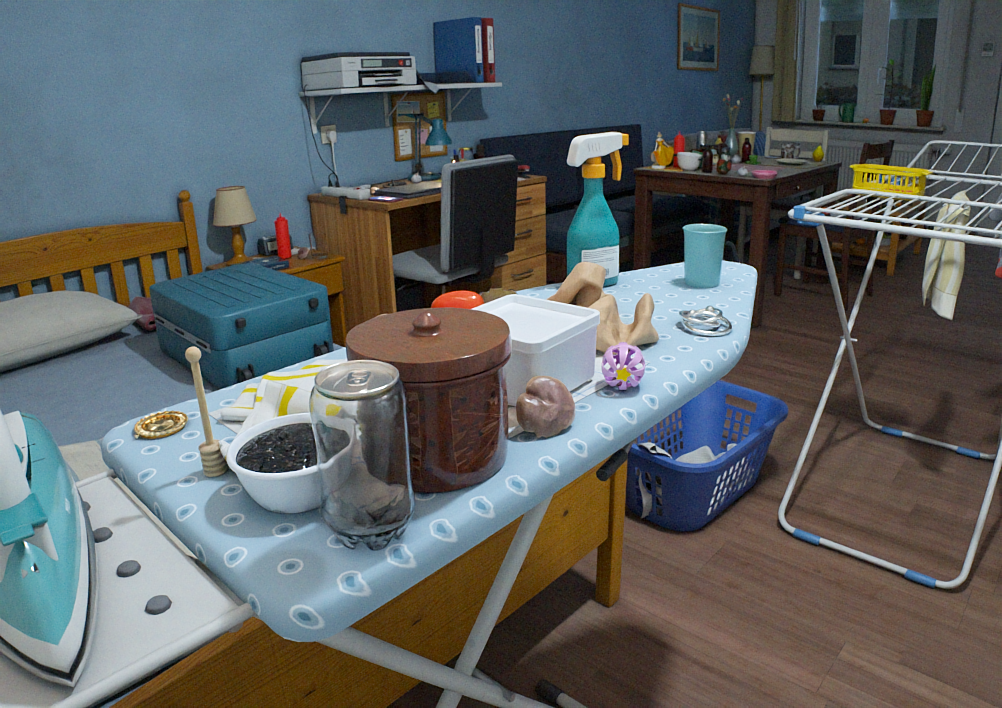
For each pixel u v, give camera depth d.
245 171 2.945
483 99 3.872
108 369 2.029
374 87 2.945
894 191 1.694
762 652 1.469
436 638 1.201
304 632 0.425
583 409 0.667
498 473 0.562
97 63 2.409
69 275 2.502
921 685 1.339
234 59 2.793
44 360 2.120
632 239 4.131
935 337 3.253
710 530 1.914
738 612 1.596
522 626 1.597
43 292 2.444
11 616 0.381
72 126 2.396
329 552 0.470
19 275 2.326
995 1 4.800
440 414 0.513
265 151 2.993
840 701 1.322
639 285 1.061
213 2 2.670
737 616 1.584
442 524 0.499
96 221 2.535
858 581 1.662
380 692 1.123
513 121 4.083
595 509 1.507
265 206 3.052
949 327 3.380
